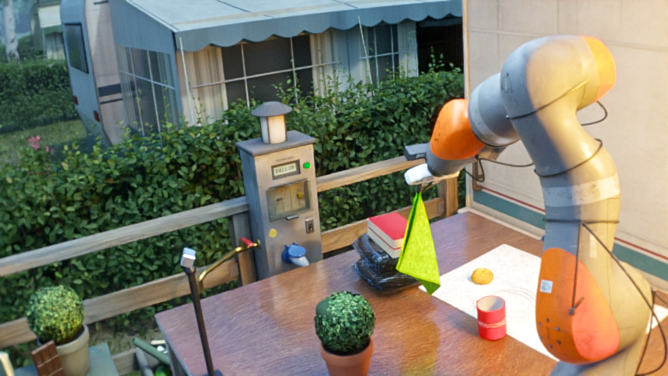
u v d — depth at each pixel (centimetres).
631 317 94.3
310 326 171.1
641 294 86.9
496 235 219.1
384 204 477.4
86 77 721.5
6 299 339.2
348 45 572.2
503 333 156.6
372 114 477.0
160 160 394.3
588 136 95.6
